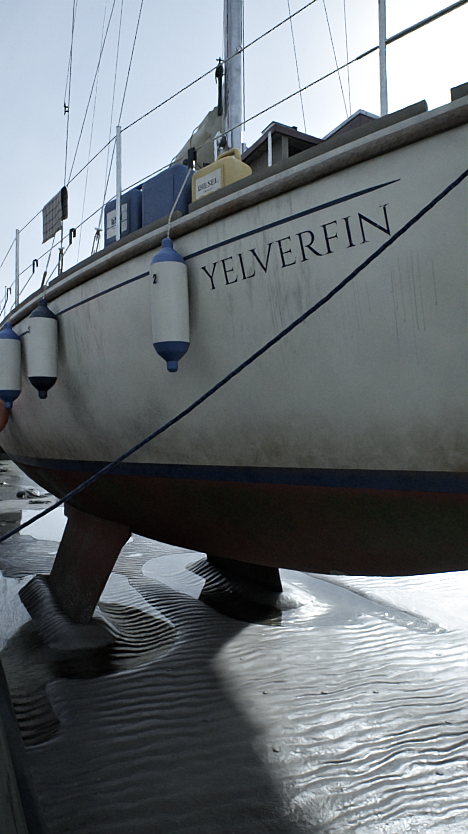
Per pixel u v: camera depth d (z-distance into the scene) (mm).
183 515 2878
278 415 2053
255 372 2033
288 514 2334
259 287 1915
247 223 1901
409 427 1778
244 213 1905
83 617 3800
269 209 1842
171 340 1987
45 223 3159
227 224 1954
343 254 1713
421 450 1791
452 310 1578
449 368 1634
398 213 1596
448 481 1792
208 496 2580
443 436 1727
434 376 1667
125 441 2721
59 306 2761
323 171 1693
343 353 1807
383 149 1582
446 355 1626
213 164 2133
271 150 2224
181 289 2011
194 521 2864
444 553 1999
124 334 2408
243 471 2317
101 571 3827
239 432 2207
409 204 1575
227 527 2709
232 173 2082
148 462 2700
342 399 1873
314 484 2128
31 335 2692
